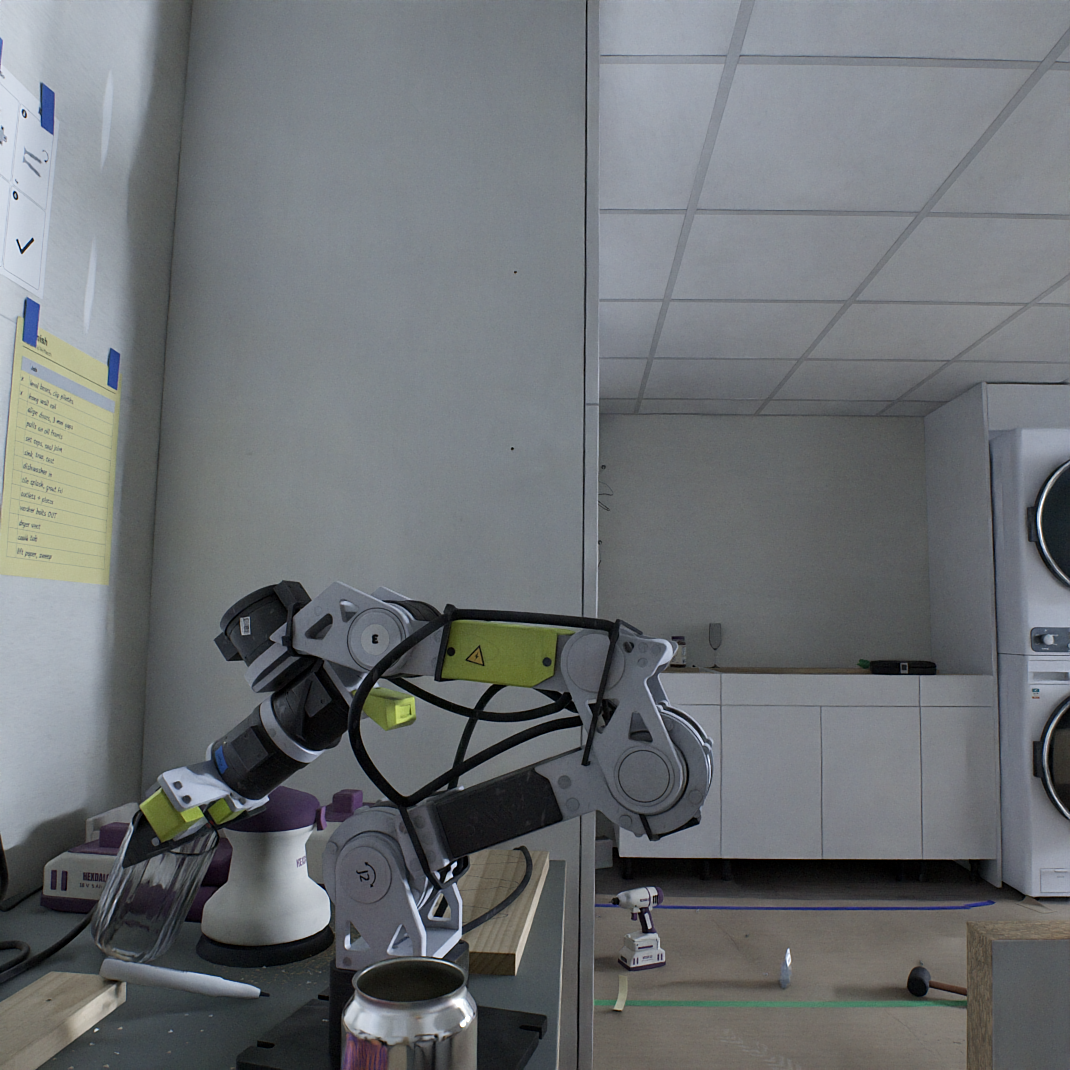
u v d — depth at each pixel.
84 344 1.027
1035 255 2.420
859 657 4.168
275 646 0.596
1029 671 3.322
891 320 2.965
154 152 1.188
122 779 1.122
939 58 1.586
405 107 1.259
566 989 1.124
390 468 1.203
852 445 4.276
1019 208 2.151
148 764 1.171
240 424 1.217
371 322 1.226
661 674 3.567
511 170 1.243
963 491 3.824
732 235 2.348
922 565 4.204
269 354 1.226
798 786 3.503
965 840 3.459
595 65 1.258
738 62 1.616
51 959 0.720
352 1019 0.391
